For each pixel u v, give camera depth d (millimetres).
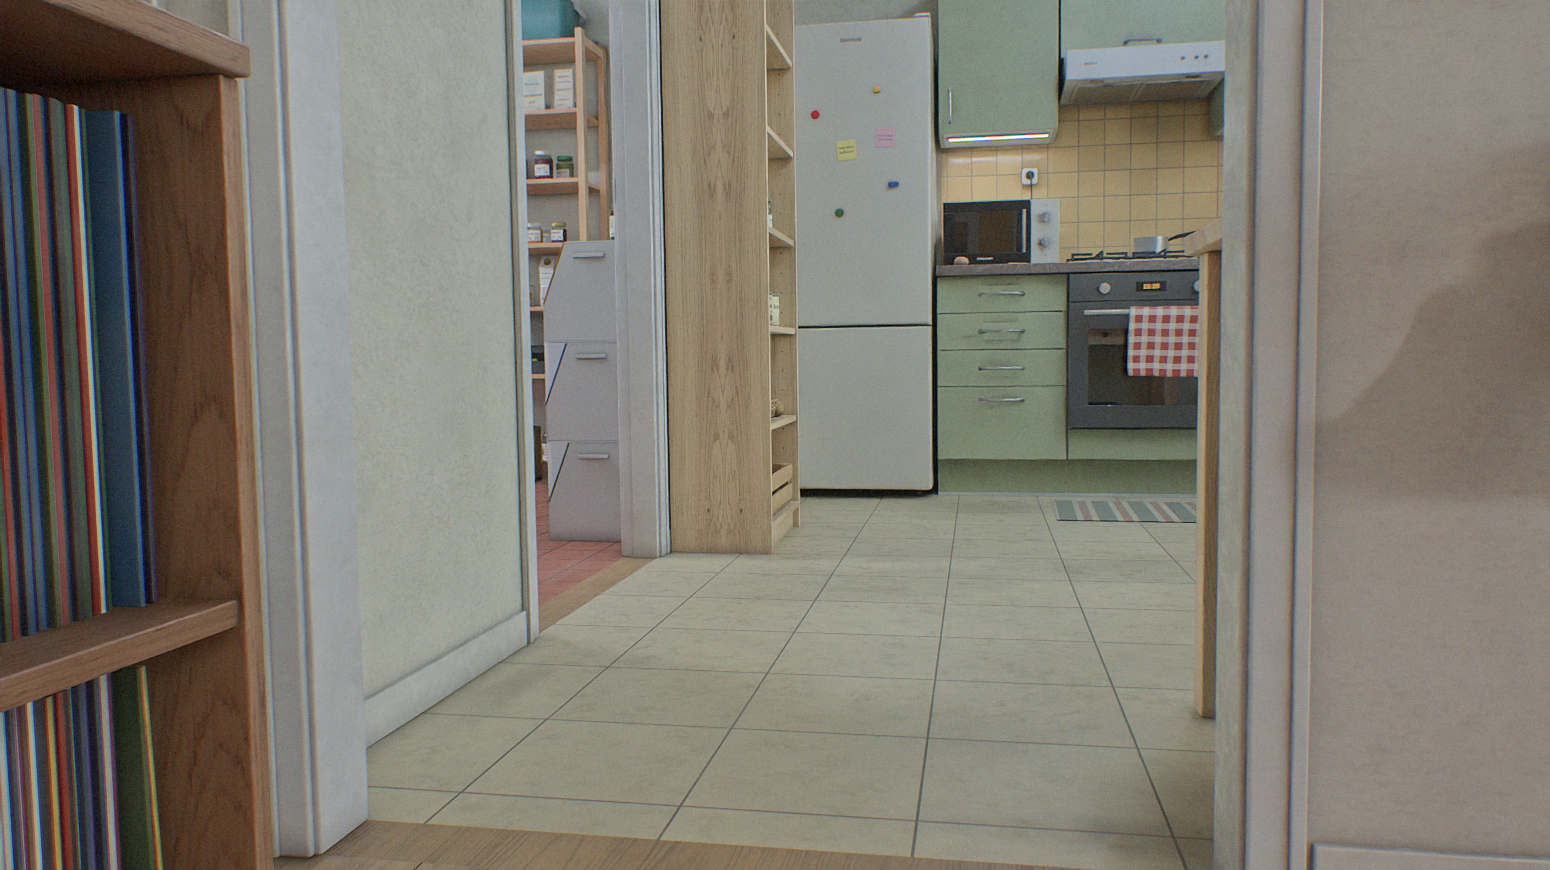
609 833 1343
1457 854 1060
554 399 3479
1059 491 4416
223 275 725
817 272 4368
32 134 648
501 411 2139
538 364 5001
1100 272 4284
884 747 1624
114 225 702
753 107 3136
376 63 1696
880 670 2019
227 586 740
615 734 1695
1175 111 4716
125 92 728
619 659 2116
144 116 727
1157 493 4348
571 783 1503
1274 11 1036
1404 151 1035
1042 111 4504
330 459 1312
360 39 1652
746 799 1441
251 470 745
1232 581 1118
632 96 3093
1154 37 4368
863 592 2680
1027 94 4510
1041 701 1827
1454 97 1024
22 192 649
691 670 2035
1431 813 1071
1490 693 1054
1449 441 1045
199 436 736
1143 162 4754
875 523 3766
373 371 1686
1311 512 1056
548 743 1660
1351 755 1081
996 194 4874
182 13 1253
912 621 2384
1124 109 4753
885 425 4361
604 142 5141
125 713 718
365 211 1665
